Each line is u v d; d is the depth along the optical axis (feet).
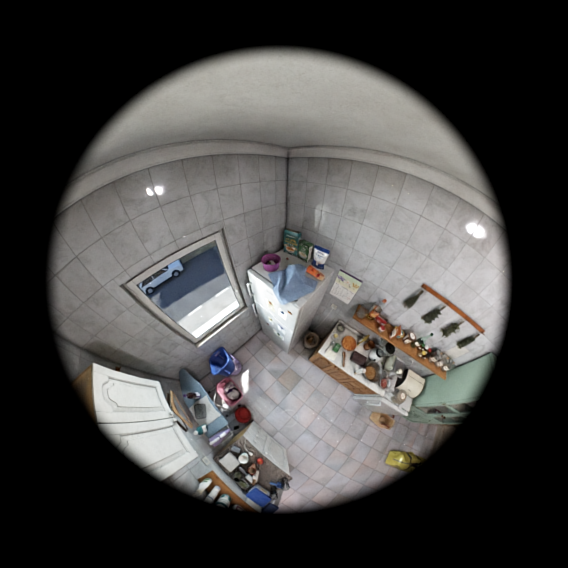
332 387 5.584
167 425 1.240
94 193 0.611
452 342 1.800
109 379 0.852
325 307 5.921
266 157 2.680
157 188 1.461
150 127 0.467
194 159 1.633
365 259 3.379
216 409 3.068
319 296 4.522
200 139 1.319
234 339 6.408
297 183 3.522
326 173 2.750
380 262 3.062
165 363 3.302
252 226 3.769
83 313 0.913
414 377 2.869
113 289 1.465
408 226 2.048
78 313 0.808
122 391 0.947
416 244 2.076
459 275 1.398
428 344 2.570
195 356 4.527
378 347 4.450
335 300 5.204
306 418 4.473
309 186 3.331
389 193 1.997
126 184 0.992
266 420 4.439
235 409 4.717
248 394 5.426
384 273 3.107
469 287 1.219
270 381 6.012
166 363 3.342
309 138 1.764
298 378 6.117
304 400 5.202
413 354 2.669
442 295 1.902
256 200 3.337
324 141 1.820
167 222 1.951
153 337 2.648
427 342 2.591
